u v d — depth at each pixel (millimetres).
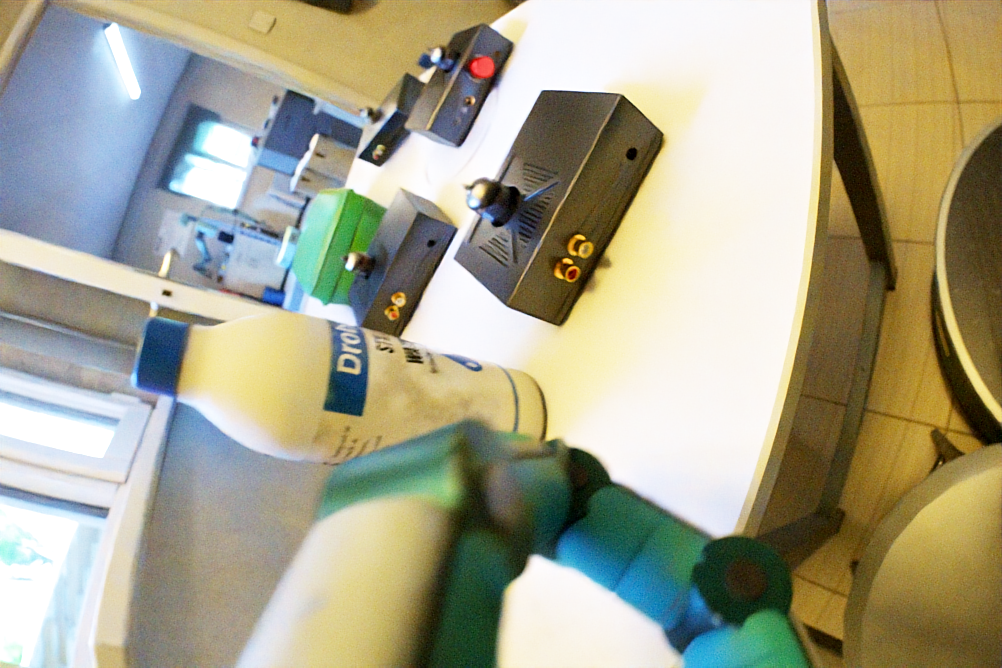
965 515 215
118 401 865
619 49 261
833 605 568
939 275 396
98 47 1929
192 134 4744
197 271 4916
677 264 197
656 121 224
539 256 217
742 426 156
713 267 181
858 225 483
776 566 58
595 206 217
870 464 594
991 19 402
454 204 394
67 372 821
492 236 249
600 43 279
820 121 149
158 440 533
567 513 68
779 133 163
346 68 1541
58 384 774
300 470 810
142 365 136
